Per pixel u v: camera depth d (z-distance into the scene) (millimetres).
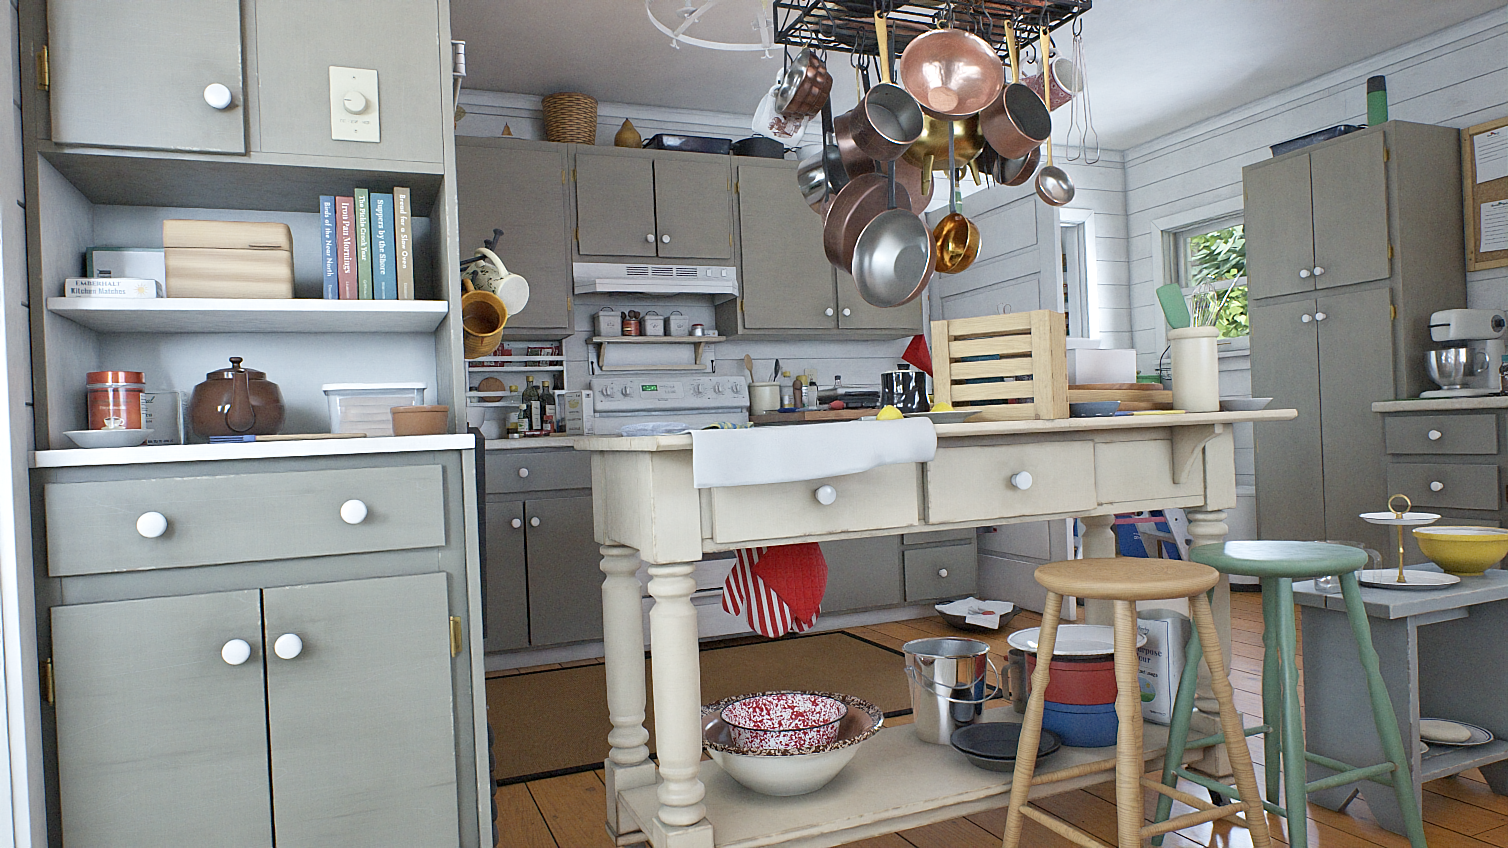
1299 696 3036
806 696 2060
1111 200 5805
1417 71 4224
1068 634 2274
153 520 1309
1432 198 3995
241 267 1501
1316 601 2092
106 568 1314
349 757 1430
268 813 1387
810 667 3662
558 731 2990
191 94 1425
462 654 1513
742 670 3660
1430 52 4168
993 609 4247
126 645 1322
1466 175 4038
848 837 1784
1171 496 2065
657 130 4708
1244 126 5058
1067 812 2224
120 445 1343
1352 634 2103
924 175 1912
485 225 4078
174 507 1347
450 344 1602
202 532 1360
